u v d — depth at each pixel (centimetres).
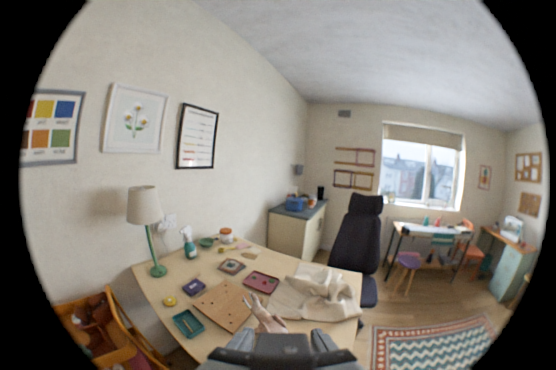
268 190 157.1
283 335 6.3
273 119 149.5
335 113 219.0
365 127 200.7
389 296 117.3
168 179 65.1
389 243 175.6
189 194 77.8
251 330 11.3
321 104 227.4
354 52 94.3
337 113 216.9
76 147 20.5
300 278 58.5
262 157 141.0
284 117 169.8
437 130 151.1
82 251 21.1
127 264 41.2
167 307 31.8
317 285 48.9
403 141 180.0
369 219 114.5
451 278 98.6
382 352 52.9
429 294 97.4
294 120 195.4
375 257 105.0
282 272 66.4
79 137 21.6
